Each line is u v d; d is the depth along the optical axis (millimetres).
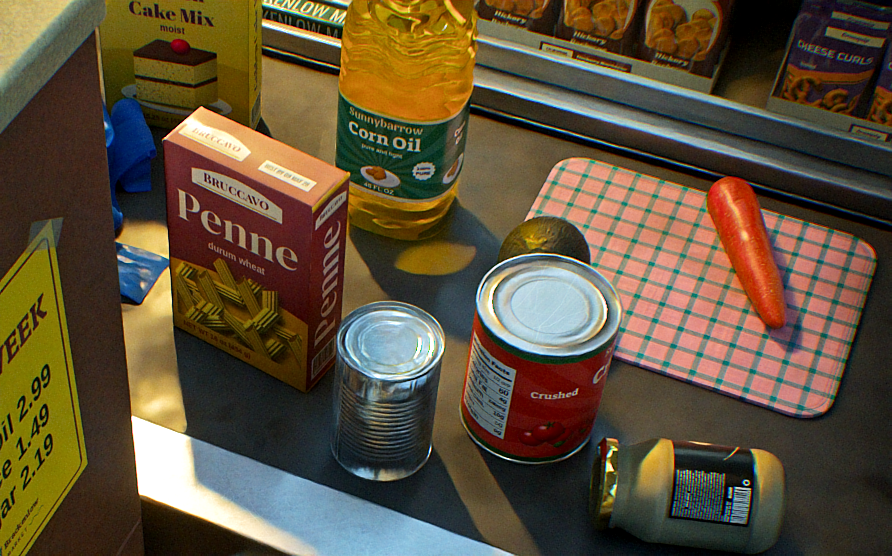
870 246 1283
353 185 1262
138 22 1303
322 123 1390
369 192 1257
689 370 1186
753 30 2669
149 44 1318
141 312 1233
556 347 1048
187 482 1086
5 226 730
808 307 1231
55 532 915
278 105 1407
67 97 745
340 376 1065
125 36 1318
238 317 1162
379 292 1248
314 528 1060
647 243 1280
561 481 1120
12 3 714
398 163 1222
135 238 1290
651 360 1193
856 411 1164
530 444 1112
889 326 1222
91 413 906
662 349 1201
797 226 1294
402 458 1101
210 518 1065
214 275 1145
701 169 1346
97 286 853
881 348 1207
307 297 1096
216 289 1155
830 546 1081
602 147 1374
